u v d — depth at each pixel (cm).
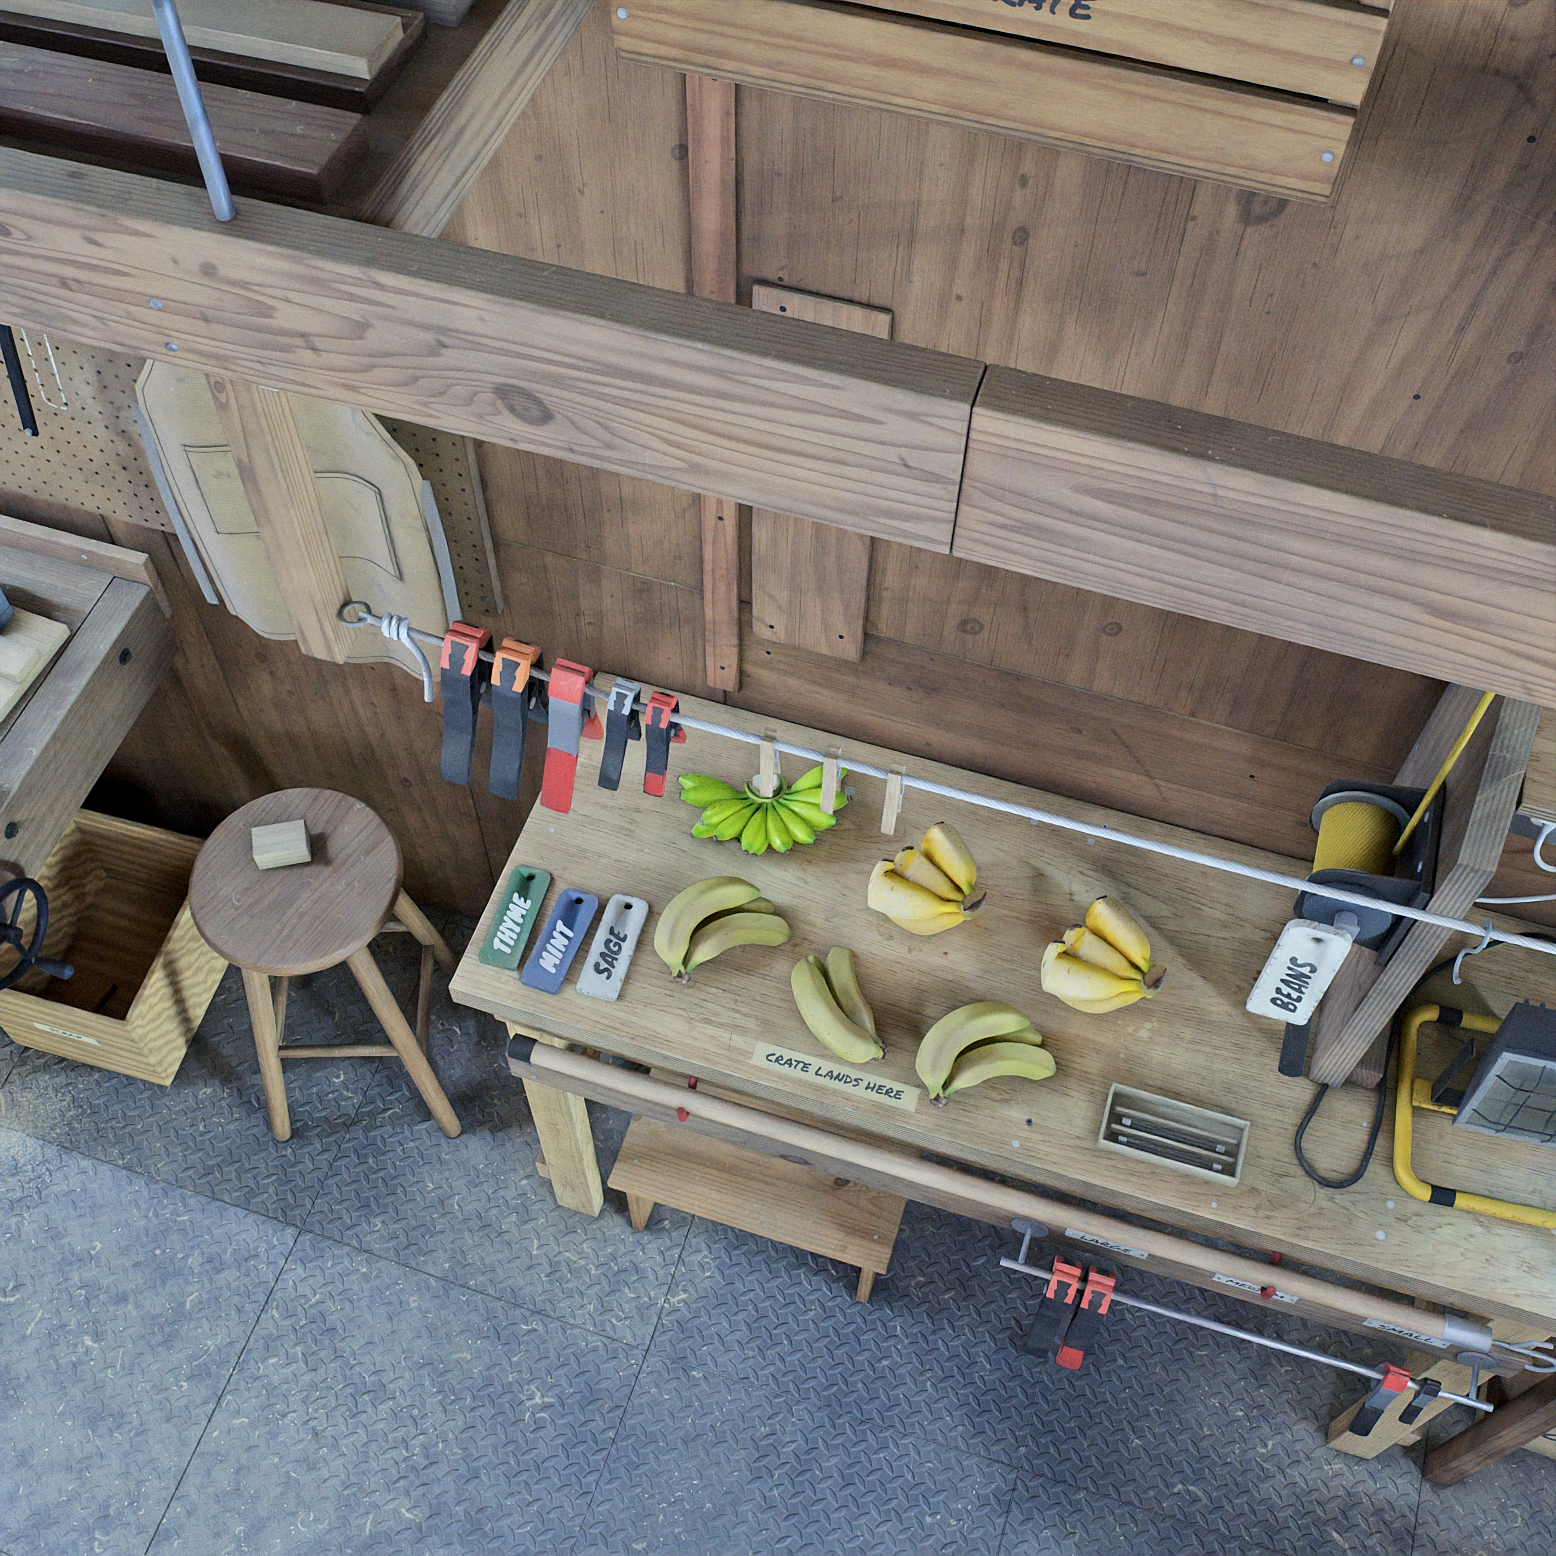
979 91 97.6
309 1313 267.8
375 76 105.7
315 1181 279.9
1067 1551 249.0
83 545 234.3
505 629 228.1
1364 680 183.3
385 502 199.5
